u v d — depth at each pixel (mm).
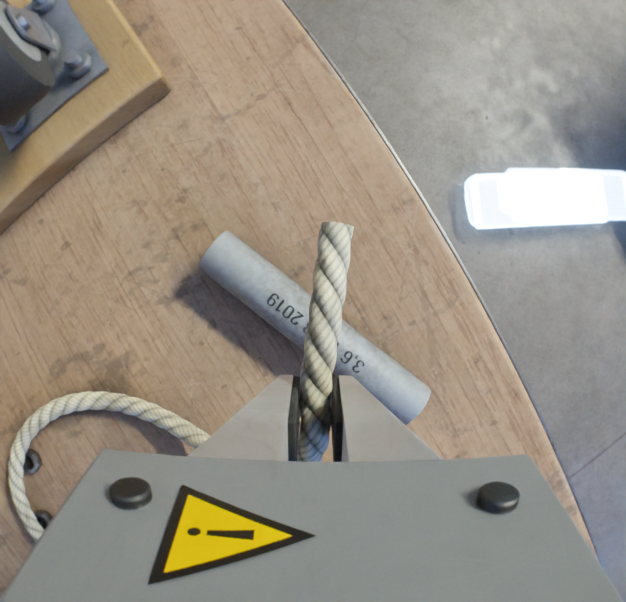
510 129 1124
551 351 1155
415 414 230
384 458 105
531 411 253
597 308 1149
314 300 146
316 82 243
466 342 250
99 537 54
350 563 53
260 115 244
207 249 226
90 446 254
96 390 252
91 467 69
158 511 61
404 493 67
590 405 1163
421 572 51
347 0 1105
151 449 254
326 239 144
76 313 250
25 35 161
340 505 64
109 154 245
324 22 1110
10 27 152
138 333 250
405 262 248
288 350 251
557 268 1143
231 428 119
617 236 1138
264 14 240
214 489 67
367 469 73
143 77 219
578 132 1123
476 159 1129
